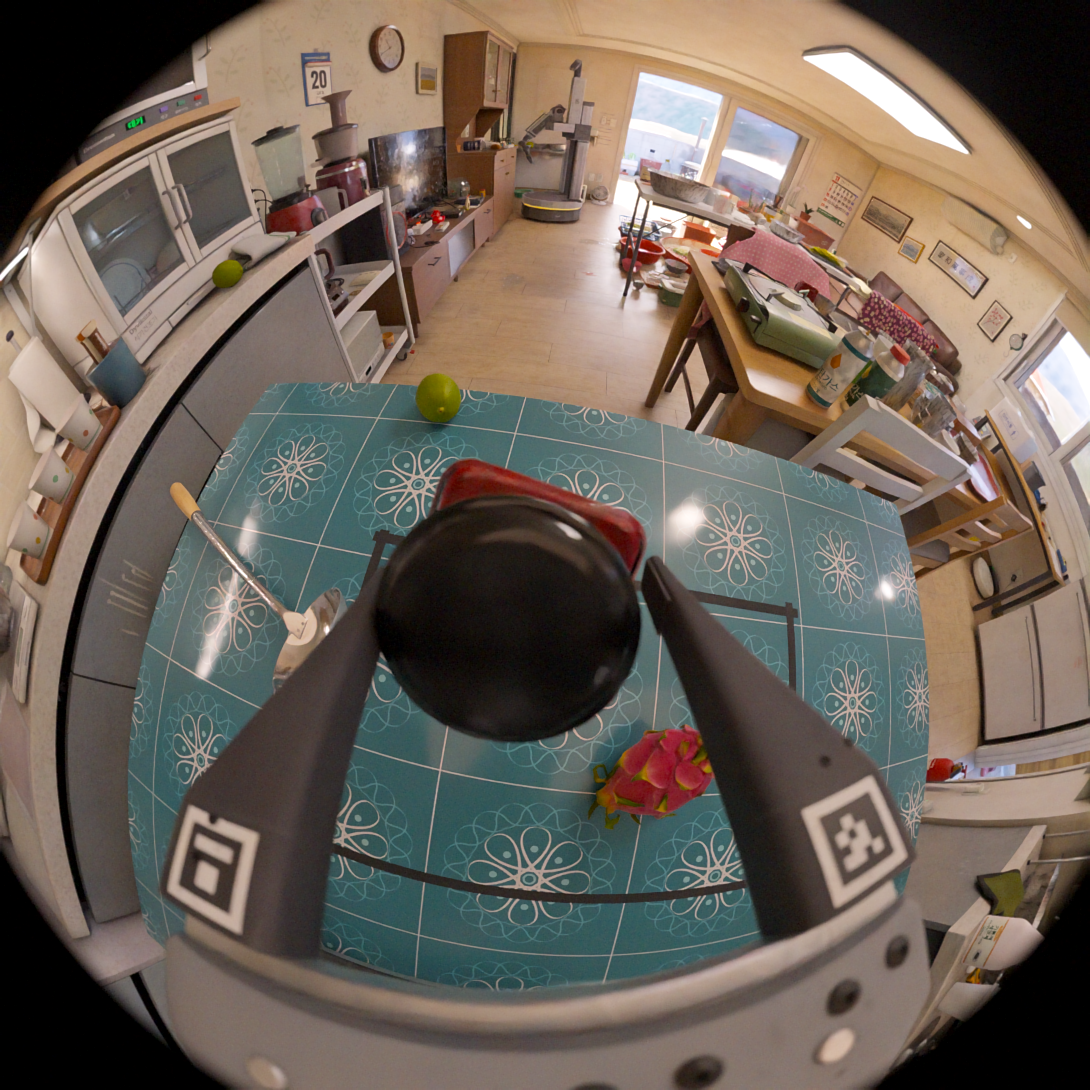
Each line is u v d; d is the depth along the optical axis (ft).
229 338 1.462
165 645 0.918
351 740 0.203
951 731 3.231
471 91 3.238
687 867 0.849
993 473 4.026
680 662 0.258
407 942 0.658
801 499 1.487
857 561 1.387
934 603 4.201
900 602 1.326
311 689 0.191
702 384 5.367
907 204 4.287
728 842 0.886
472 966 0.644
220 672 0.935
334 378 2.800
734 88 4.186
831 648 1.197
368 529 1.221
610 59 4.169
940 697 3.487
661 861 0.859
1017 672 2.605
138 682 0.821
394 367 4.894
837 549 1.398
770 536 1.376
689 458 1.492
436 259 4.533
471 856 0.832
